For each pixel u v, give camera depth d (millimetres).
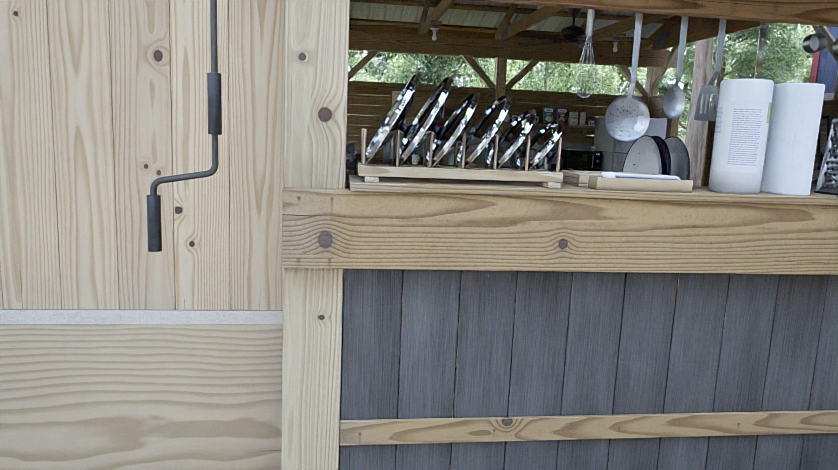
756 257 1540
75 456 1625
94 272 1556
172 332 1606
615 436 1614
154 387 1623
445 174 1436
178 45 1495
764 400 1668
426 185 1390
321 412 1497
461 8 8273
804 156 1541
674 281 1576
